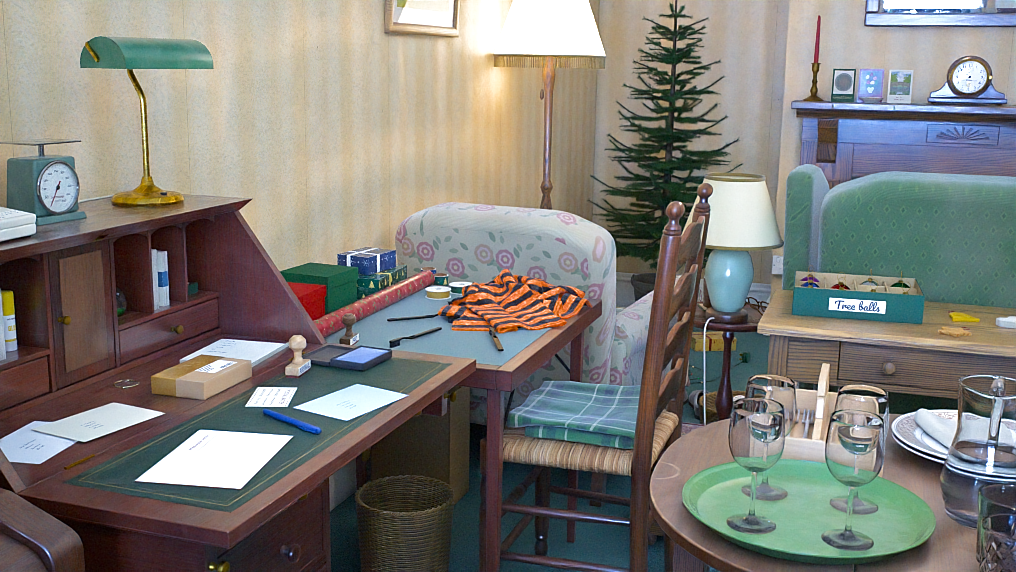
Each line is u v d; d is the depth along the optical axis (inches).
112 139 87.80
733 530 56.12
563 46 158.81
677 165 199.98
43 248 66.26
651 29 208.60
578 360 115.86
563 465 95.81
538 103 193.09
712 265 128.31
